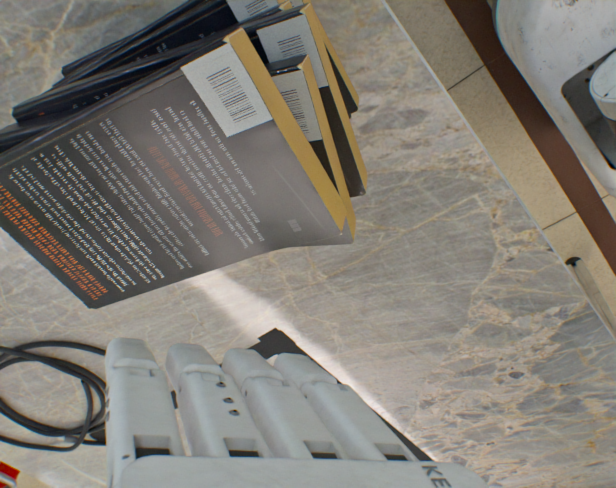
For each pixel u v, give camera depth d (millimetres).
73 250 311
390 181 454
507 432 663
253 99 236
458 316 547
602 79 783
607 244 1493
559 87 837
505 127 1290
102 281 327
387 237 489
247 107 239
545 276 513
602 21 776
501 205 466
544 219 1447
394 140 431
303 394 175
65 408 649
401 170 447
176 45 321
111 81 288
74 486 758
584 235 1476
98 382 608
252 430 131
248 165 260
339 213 283
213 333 568
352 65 395
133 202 283
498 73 1212
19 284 530
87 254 312
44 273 521
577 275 1483
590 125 1040
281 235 287
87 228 299
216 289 530
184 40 319
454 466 123
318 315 550
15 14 377
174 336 571
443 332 561
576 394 618
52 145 265
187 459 100
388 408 639
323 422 146
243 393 168
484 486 119
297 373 185
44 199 288
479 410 638
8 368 606
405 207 469
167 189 275
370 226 482
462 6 1128
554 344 569
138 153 263
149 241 301
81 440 660
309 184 261
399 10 1135
